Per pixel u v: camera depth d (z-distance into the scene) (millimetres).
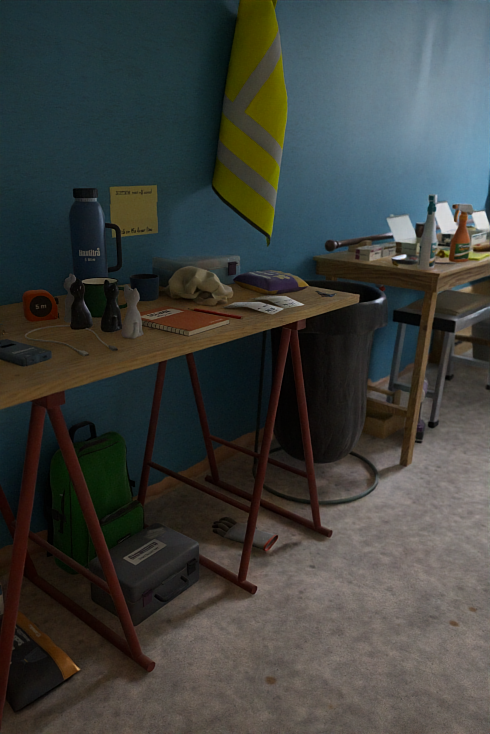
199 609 1773
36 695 1456
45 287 1805
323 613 1765
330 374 2214
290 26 2330
